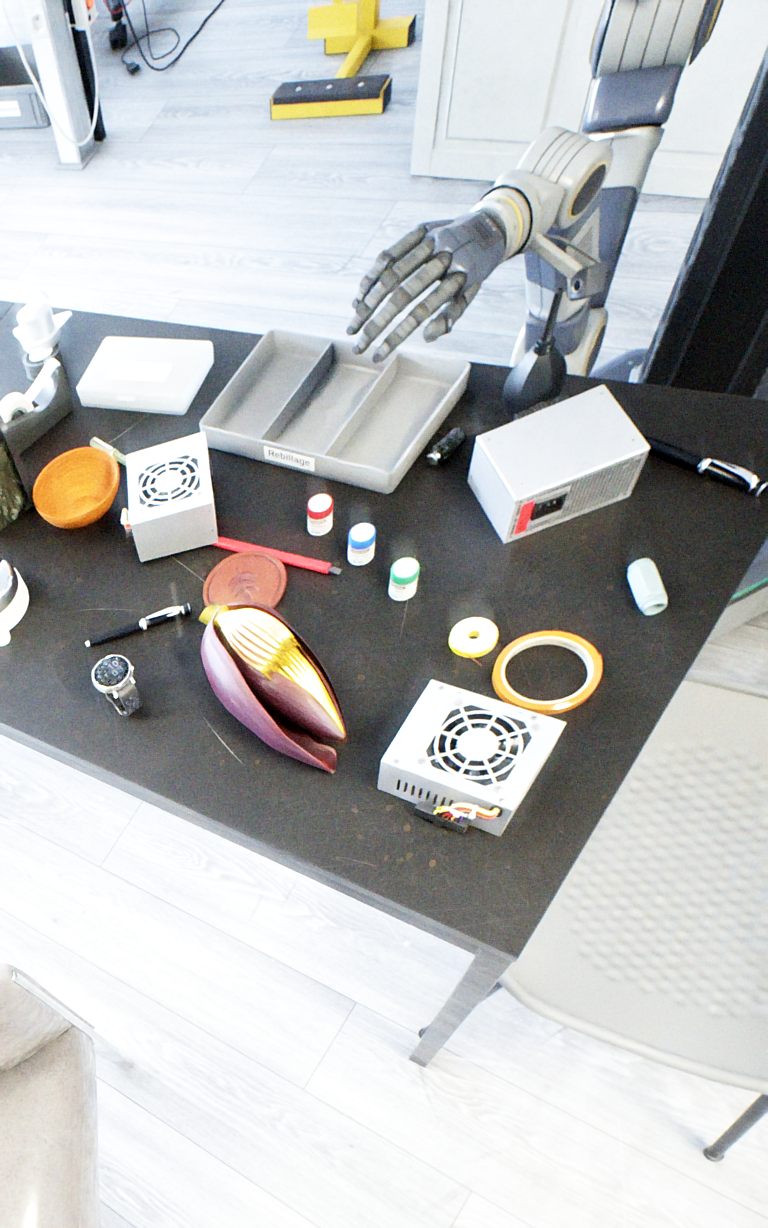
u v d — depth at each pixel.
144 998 1.627
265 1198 1.433
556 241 0.846
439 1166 1.355
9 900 1.809
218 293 2.184
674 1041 0.899
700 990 0.920
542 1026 1.368
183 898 1.666
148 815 1.755
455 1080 1.388
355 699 0.897
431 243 0.754
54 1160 1.139
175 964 1.627
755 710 0.974
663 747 1.006
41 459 1.188
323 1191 1.404
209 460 1.027
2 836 1.869
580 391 0.921
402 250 0.764
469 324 1.870
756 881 0.940
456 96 1.881
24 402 1.165
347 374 1.040
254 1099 1.492
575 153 0.772
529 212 0.777
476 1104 1.365
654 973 0.939
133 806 1.775
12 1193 1.116
